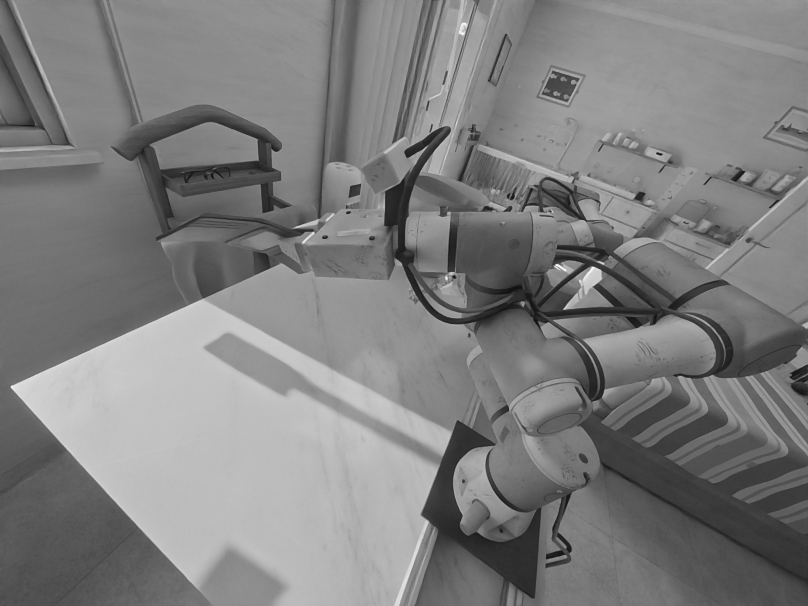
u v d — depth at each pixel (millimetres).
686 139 3088
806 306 2307
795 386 1360
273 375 536
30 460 842
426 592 357
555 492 310
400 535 396
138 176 753
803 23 2114
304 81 1060
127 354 493
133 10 601
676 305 282
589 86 3240
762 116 2764
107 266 788
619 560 1102
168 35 670
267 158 893
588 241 450
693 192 3270
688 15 2566
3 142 552
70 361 458
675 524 1276
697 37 2714
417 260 269
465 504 405
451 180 986
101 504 849
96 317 824
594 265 327
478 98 2990
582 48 3115
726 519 1228
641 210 3185
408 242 261
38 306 697
